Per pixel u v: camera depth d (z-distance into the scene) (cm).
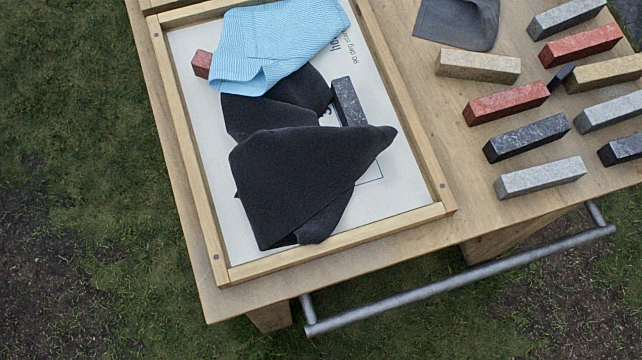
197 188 79.4
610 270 165.3
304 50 86.7
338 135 77.2
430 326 158.6
